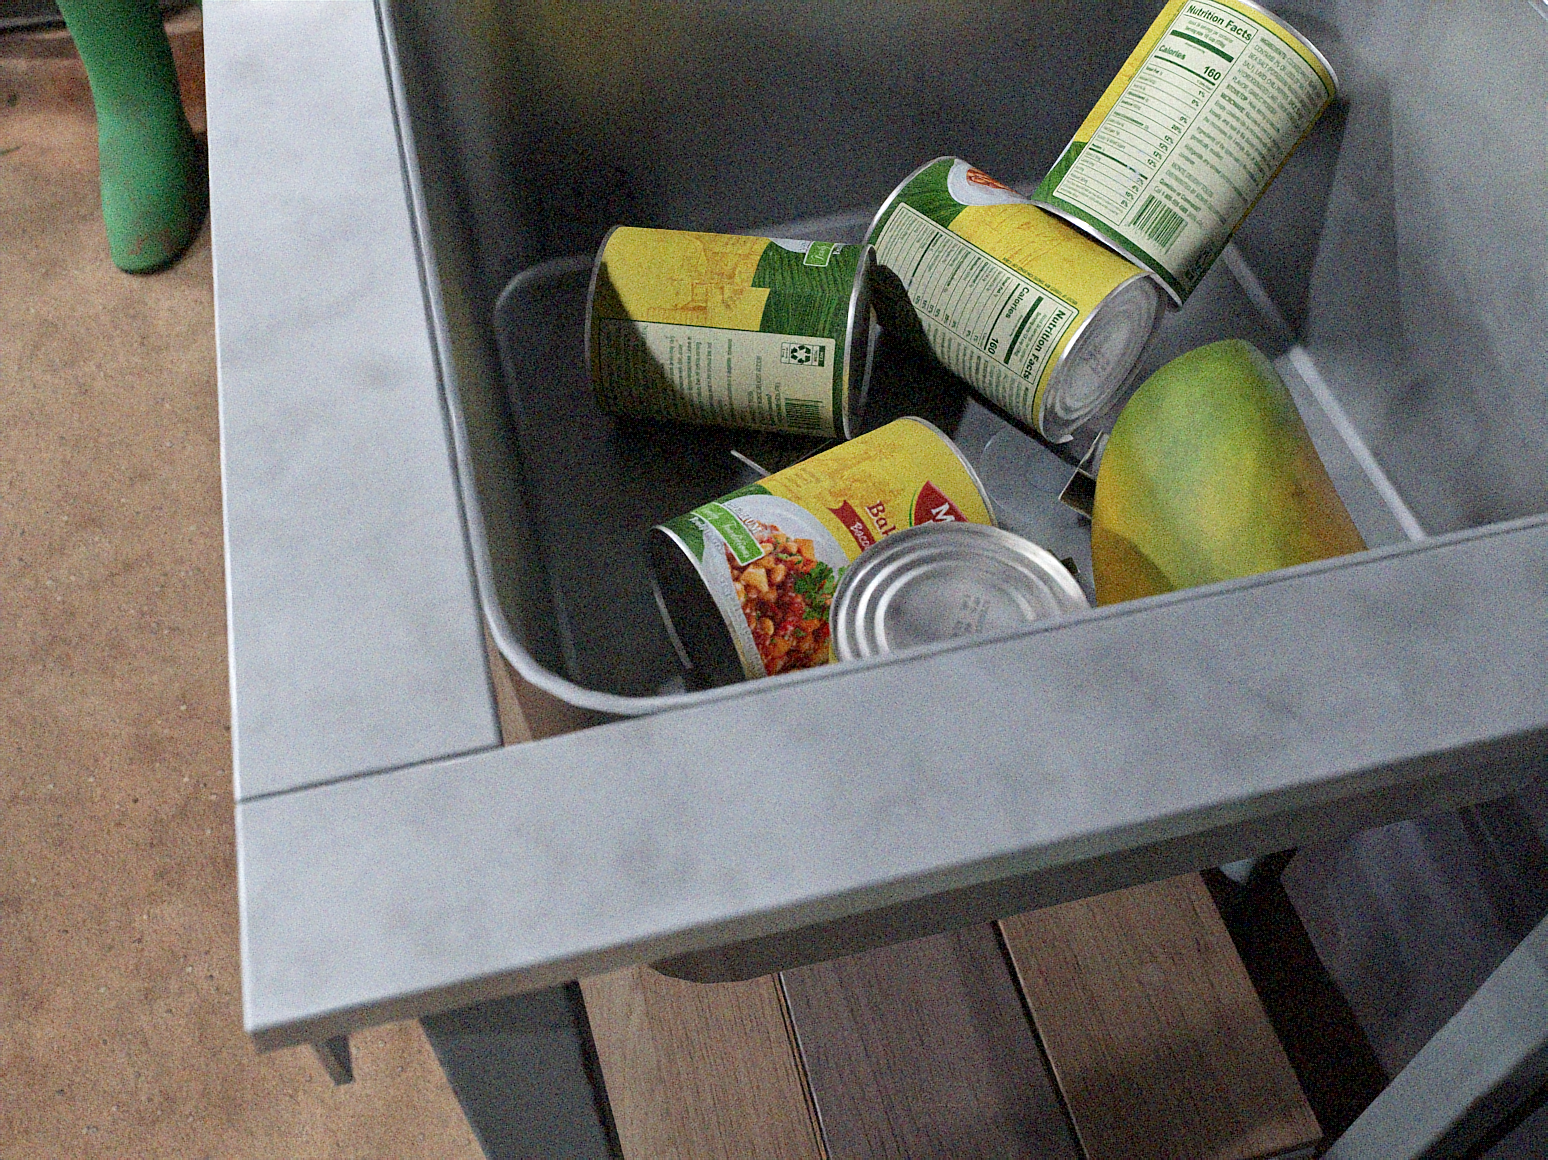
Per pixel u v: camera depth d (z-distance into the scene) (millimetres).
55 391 1503
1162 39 577
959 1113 846
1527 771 495
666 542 508
